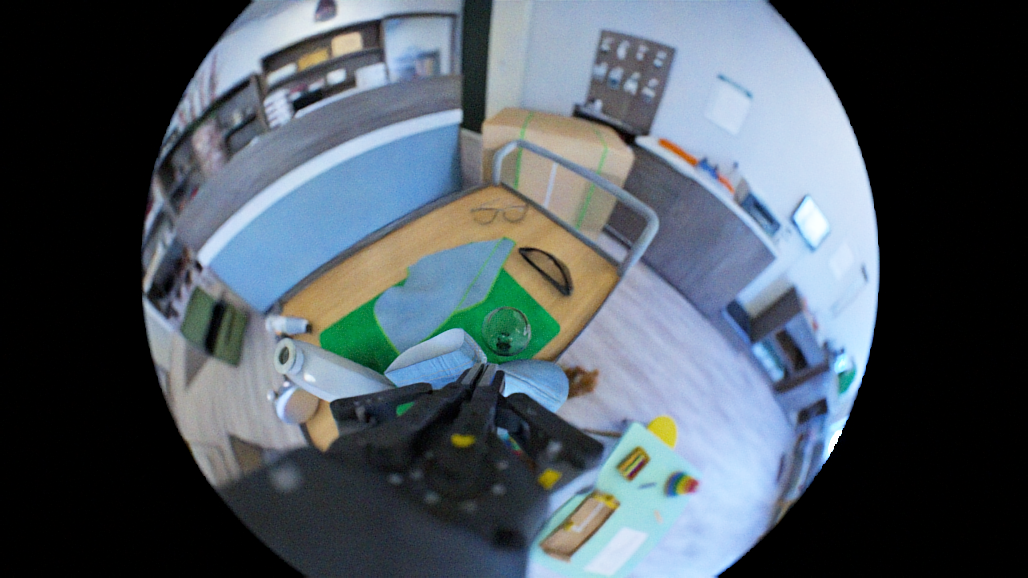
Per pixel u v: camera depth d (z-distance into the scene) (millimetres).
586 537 252
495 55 1749
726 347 1122
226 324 564
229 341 558
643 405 918
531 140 1023
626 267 426
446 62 2392
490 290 402
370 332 323
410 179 1419
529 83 1843
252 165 452
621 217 1529
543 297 409
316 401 212
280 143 539
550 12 1059
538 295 411
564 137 972
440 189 1695
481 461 51
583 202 1275
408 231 489
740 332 1033
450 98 1147
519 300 396
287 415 146
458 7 1427
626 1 593
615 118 1353
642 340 1181
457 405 99
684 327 1246
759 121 517
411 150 1264
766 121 464
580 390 890
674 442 568
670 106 1054
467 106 2747
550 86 1711
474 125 2904
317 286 364
